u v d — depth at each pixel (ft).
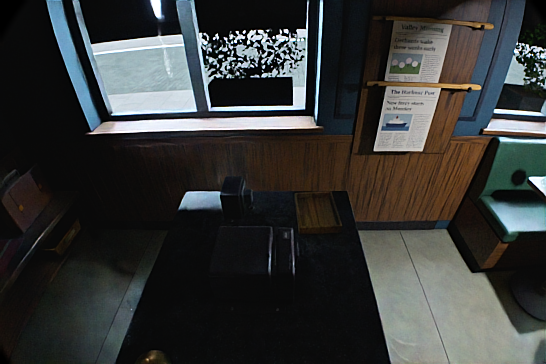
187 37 4.749
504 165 5.198
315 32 4.665
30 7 3.825
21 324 4.533
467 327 4.892
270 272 1.962
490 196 5.595
